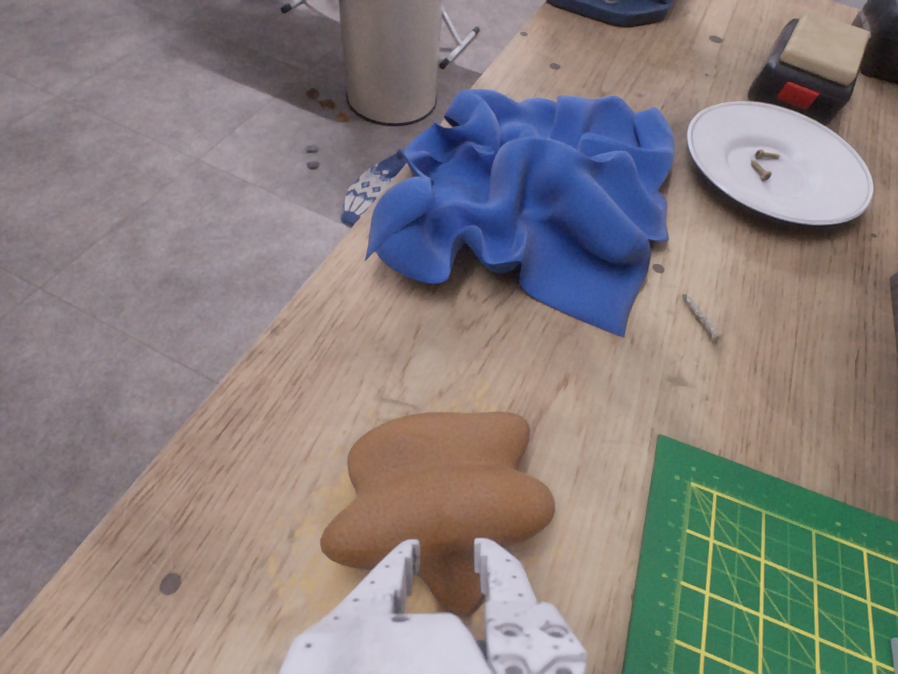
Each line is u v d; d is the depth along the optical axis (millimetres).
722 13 547
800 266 354
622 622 226
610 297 316
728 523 251
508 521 210
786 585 238
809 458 277
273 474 248
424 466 226
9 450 1106
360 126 1792
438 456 230
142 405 1185
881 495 269
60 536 1026
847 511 259
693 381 297
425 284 318
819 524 254
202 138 1690
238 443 255
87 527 1038
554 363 295
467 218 324
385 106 1743
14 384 1186
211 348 1279
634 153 366
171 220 1490
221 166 1628
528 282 320
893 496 269
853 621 232
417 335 297
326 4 2215
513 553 238
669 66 481
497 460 234
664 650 219
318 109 1824
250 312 1345
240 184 1592
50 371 1210
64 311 1299
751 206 355
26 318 1279
